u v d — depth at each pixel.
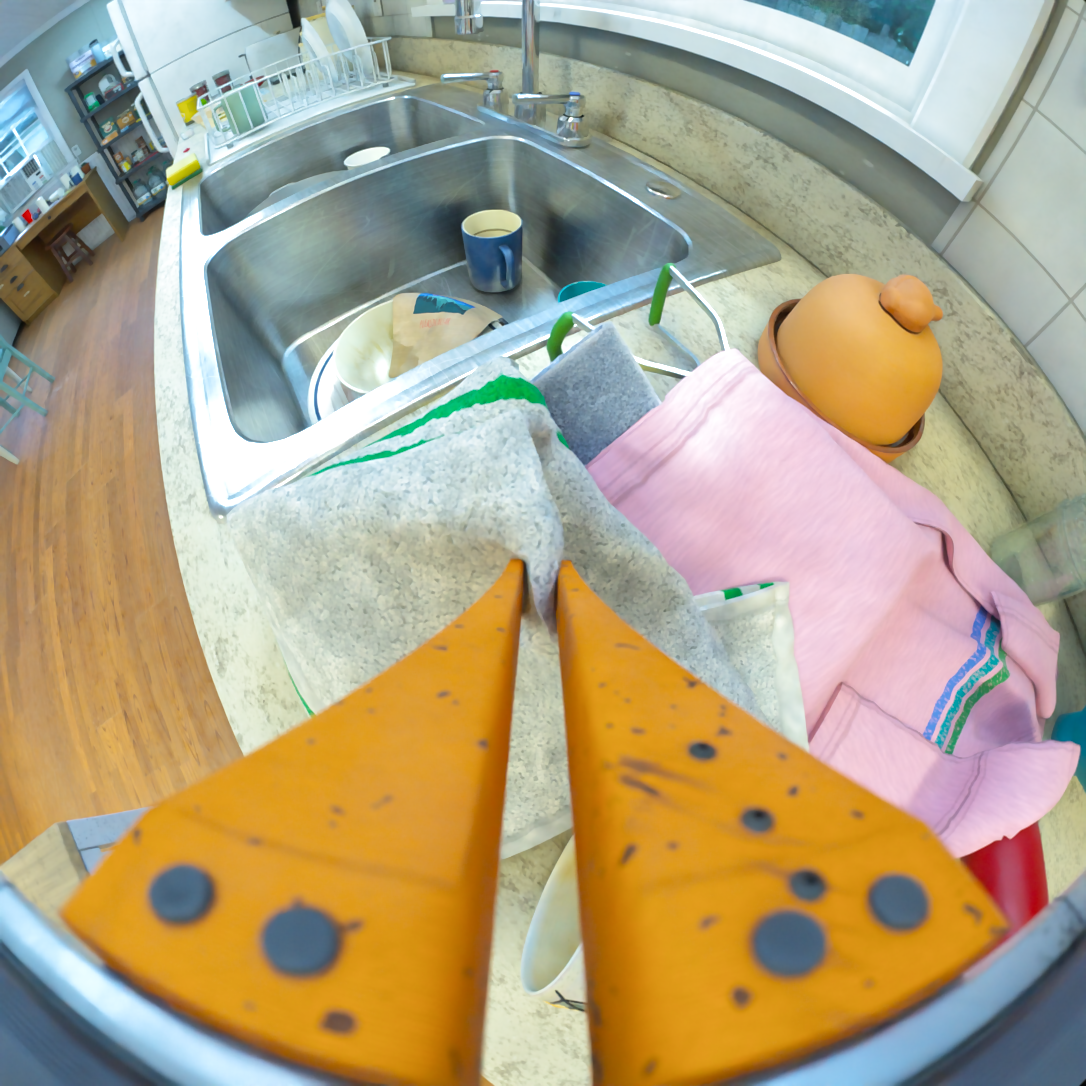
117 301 1.731
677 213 0.349
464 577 0.119
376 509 0.116
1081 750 0.132
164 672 1.041
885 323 0.193
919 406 0.206
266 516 0.132
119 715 0.977
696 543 0.182
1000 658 0.181
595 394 0.164
